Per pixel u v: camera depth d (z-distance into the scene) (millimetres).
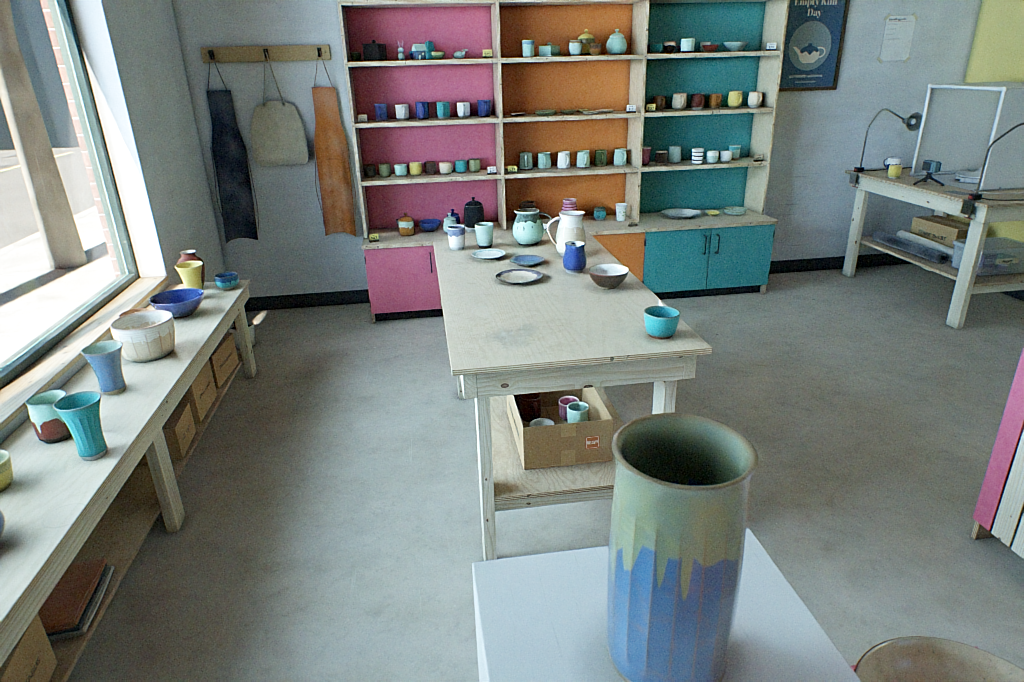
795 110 4592
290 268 4487
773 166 4723
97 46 2971
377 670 1833
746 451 631
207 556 2278
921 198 4103
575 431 2157
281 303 4567
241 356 3555
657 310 1996
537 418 2459
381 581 2148
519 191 4512
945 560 2173
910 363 3543
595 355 1853
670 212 4647
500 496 2056
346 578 2164
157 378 2391
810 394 3250
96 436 1885
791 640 766
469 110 4175
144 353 2499
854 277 4913
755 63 4421
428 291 4234
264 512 2496
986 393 3215
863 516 2388
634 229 4271
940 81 4668
